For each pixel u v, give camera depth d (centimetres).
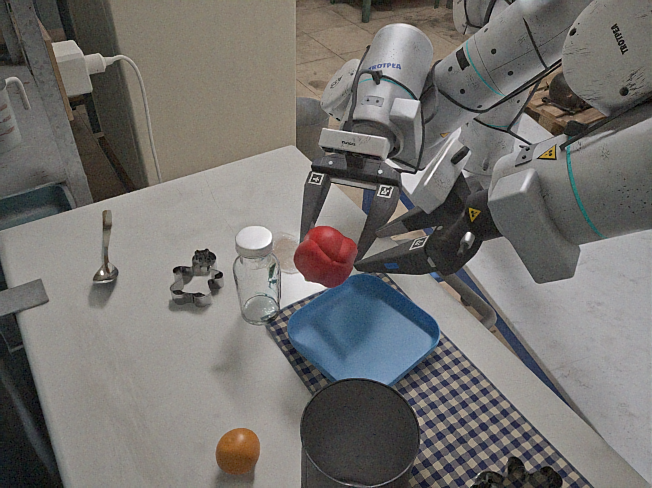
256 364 75.8
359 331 80.2
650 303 101.6
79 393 71.5
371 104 78.4
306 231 75.5
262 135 208.2
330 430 55.7
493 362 77.3
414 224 64.9
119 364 75.0
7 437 96.4
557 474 63.4
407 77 81.0
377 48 83.7
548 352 92.5
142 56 167.1
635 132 41.8
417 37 83.8
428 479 64.5
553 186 45.9
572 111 284.1
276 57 191.9
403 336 79.8
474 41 82.1
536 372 93.5
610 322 97.8
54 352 76.1
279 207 101.5
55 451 66.2
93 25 179.9
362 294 85.7
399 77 80.4
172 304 83.3
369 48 90.4
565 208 45.7
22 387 125.5
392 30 84.2
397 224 66.0
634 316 99.1
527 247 47.7
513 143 129.4
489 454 67.1
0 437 91.1
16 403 118.1
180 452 66.1
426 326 80.9
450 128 90.3
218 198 102.9
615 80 43.6
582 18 46.3
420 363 76.7
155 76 172.9
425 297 86.0
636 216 43.2
